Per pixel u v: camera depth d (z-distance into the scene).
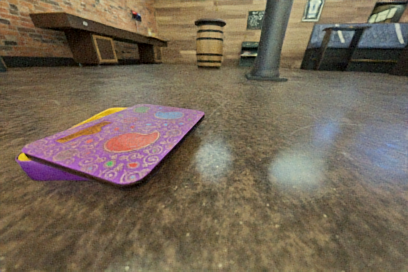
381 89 1.112
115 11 4.032
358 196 0.198
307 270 0.126
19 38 2.319
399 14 4.655
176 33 6.080
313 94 0.853
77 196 0.186
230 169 0.240
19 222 0.155
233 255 0.134
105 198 0.184
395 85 1.373
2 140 0.302
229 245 0.141
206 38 2.948
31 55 2.477
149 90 0.824
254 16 5.319
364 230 0.157
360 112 0.552
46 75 1.318
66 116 0.432
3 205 0.172
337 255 0.136
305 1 4.884
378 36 4.008
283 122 0.437
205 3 5.428
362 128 0.412
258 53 1.468
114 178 0.150
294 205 0.183
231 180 0.218
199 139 0.329
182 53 6.399
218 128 0.385
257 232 0.153
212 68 3.267
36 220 0.157
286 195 0.196
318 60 4.004
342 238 0.150
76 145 0.204
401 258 0.135
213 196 0.191
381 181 0.225
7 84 0.868
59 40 2.842
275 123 0.428
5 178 0.209
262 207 0.179
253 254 0.135
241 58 6.023
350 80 1.697
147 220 0.161
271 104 0.622
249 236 0.149
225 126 0.398
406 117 0.513
